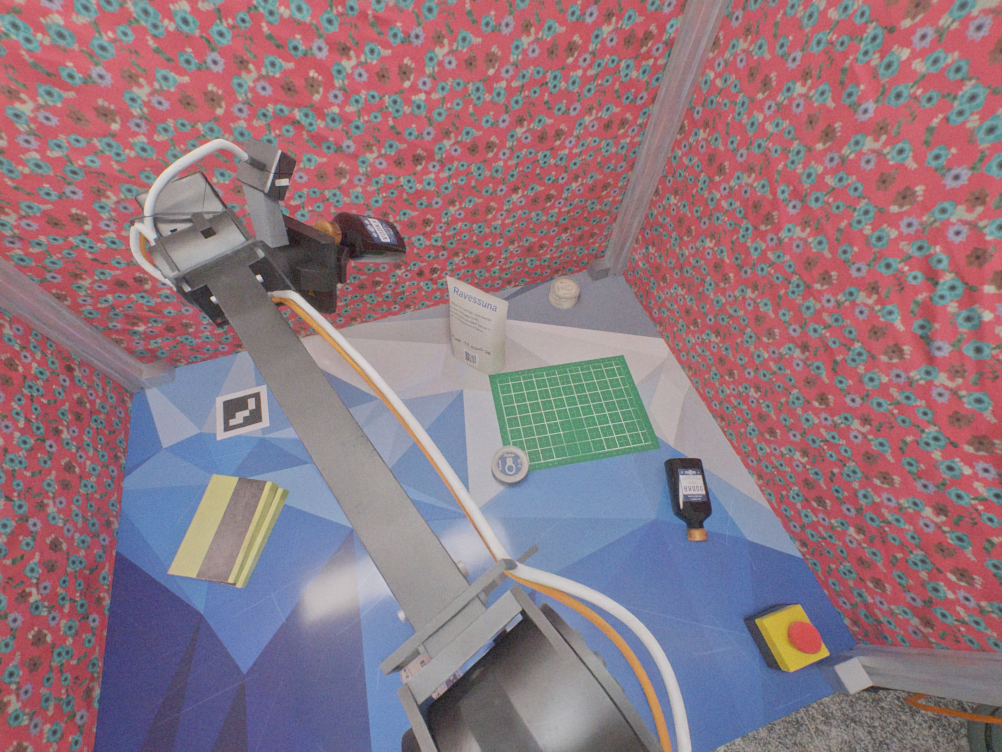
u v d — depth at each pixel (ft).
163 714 1.961
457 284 2.458
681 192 2.500
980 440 1.439
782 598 2.239
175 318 2.553
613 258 3.197
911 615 1.833
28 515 1.891
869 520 1.904
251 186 1.302
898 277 1.545
